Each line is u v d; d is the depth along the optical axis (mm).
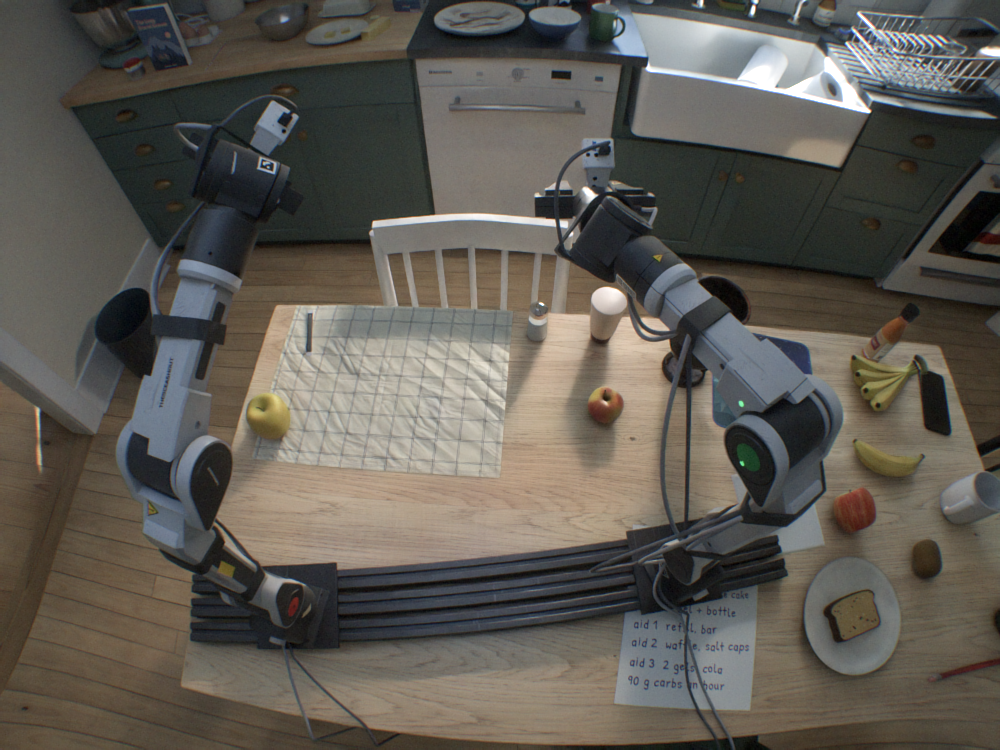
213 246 390
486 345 991
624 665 710
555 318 1020
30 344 1400
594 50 1288
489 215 986
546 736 663
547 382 950
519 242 1018
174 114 1492
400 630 717
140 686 1299
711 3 1551
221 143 390
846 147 1389
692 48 1614
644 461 871
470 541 812
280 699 686
